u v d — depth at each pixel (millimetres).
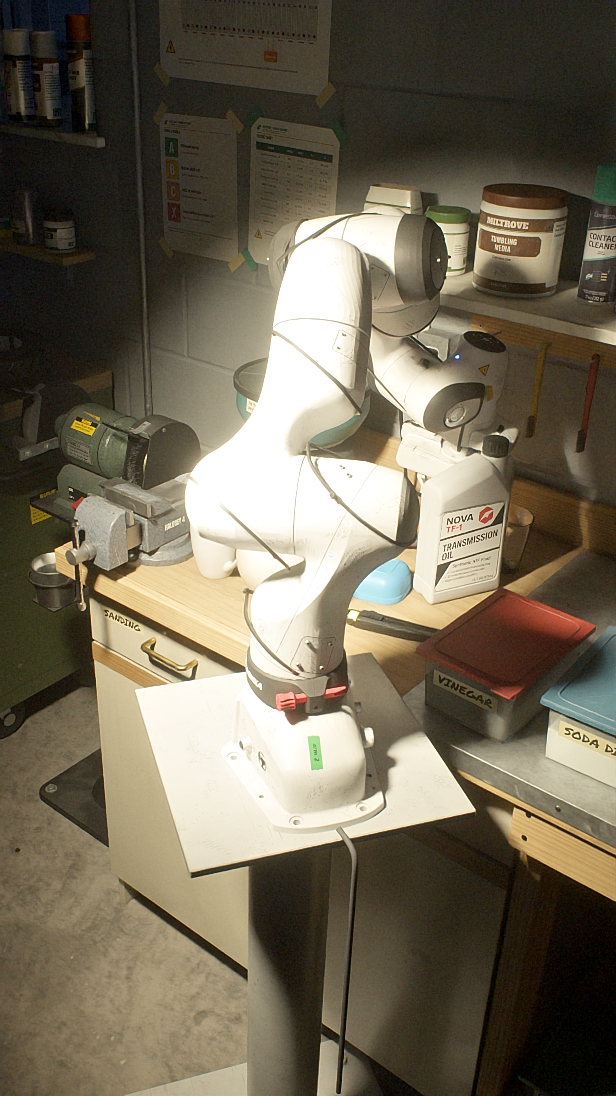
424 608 1674
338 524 1084
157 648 1807
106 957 2144
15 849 2395
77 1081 1900
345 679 1220
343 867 1697
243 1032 2000
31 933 2191
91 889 2302
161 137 2180
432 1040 1713
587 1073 1644
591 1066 1655
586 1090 1618
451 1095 1735
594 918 2002
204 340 2317
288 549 1119
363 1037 1837
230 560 1716
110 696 1960
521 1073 1640
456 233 1682
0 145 2518
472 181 1774
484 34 1669
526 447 1895
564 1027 1716
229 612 1645
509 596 1523
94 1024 2005
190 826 1170
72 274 2515
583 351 1735
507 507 1656
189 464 2063
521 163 1708
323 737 1182
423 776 1257
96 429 2046
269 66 1947
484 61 1686
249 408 1871
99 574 1749
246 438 1113
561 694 1315
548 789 1303
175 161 2179
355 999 1810
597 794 1298
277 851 1141
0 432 2318
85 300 2525
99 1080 1903
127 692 1918
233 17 1958
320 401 1105
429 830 1533
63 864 2365
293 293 1129
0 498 2376
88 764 2635
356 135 1885
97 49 2207
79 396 2198
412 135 1814
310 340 1109
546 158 1679
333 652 1190
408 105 1798
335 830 1172
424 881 1583
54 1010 2029
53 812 2511
